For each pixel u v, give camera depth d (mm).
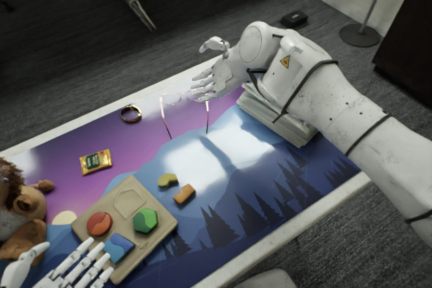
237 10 2445
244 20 2351
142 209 616
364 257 1237
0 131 1783
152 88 883
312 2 2454
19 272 361
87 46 2260
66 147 763
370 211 1354
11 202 557
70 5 2653
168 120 799
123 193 652
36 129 1776
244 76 532
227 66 581
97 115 829
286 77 428
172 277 560
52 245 610
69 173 714
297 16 2242
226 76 584
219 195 657
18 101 1933
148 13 2496
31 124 1803
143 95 867
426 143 339
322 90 391
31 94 1967
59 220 643
